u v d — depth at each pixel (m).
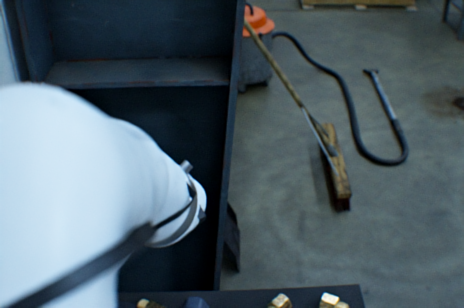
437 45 4.029
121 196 0.201
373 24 4.374
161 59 0.931
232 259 2.135
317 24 4.371
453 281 2.098
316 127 2.563
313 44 4.034
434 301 2.018
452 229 2.351
